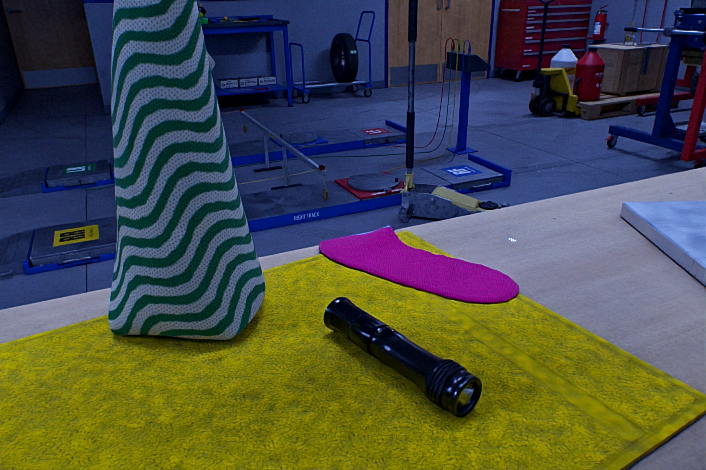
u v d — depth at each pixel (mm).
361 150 4299
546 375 367
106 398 356
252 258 427
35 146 4631
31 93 7221
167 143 369
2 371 384
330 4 6351
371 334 376
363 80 6861
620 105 5374
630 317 436
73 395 359
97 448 316
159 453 312
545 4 4907
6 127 5340
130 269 396
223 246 397
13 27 7157
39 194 3495
